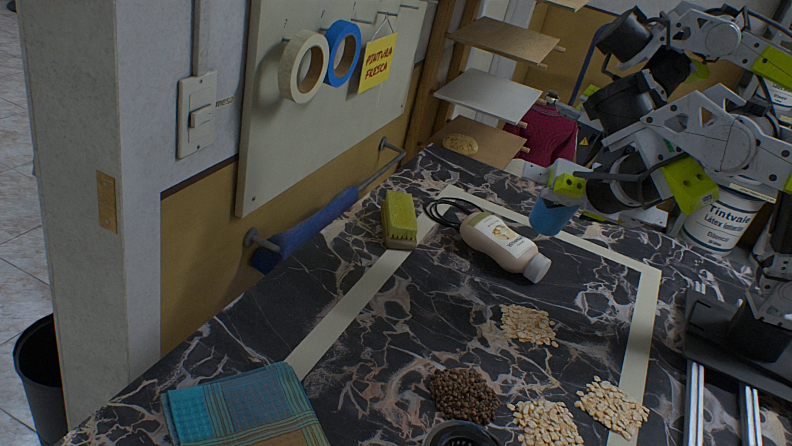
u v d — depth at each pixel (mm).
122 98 743
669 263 1304
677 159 613
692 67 870
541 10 3079
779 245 940
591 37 3194
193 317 1108
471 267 1133
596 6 3122
